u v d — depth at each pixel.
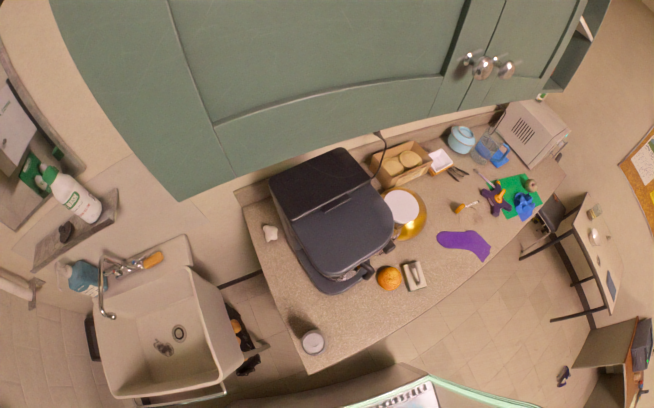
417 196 0.728
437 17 0.149
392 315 0.614
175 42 0.088
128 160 0.401
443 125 0.928
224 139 0.170
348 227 0.410
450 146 0.955
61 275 0.472
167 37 0.083
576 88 0.954
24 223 0.230
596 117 0.871
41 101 0.147
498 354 1.223
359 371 1.230
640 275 0.569
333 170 0.453
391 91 0.208
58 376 0.320
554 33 0.195
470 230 0.759
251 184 0.719
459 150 0.925
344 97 0.191
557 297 1.406
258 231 0.734
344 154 0.476
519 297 1.448
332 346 0.567
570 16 0.152
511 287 1.499
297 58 0.146
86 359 0.613
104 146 0.336
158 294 0.735
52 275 0.438
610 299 0.675
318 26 0.129
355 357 1.280
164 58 0.092
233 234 0.936
